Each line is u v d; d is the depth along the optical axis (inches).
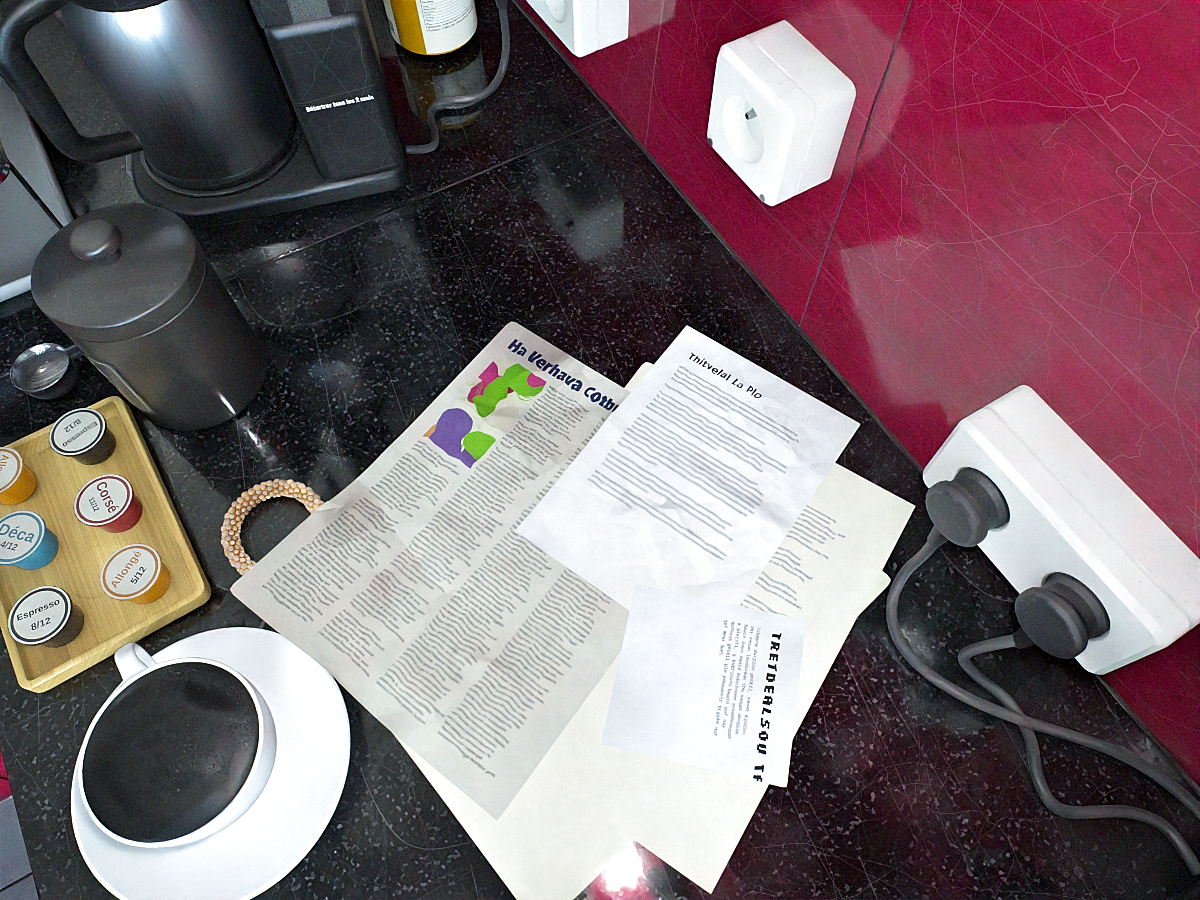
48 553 21.31
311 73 23.15
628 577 21.57
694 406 23.94
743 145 20.49
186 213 26.28
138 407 22.86
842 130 19.28
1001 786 19.31
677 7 22.97
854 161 19.60
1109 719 19.98
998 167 16.02
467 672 20.48
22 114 29.39
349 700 20.27
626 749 19.65
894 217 19.25
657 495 22.63
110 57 22.29
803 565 21.73
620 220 27.26
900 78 17.13
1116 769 19.47
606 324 25.35
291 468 23.16
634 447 23.23
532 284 26.07
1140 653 16.23
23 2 21.00
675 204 27.57
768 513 22.31
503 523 22.29
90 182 28.14
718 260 26.47
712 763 19.50
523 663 20.59
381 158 26.24
